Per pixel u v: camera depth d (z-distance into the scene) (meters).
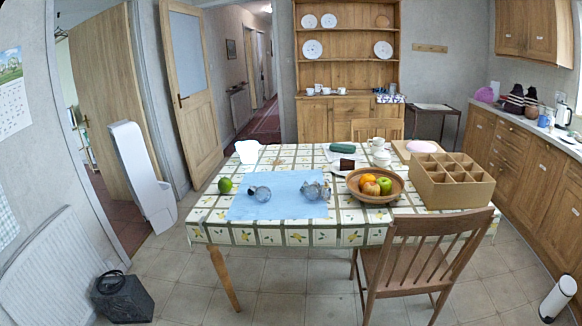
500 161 1.797
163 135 2.113
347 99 2.452
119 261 1.458
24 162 0.750
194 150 2.523
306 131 2.645
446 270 0.839
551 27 1.074
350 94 2.505
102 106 1.906
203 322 1.197
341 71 2.704
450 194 0.830
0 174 0.578
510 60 2.020
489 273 1.301
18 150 0.706
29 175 0.784
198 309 1.277
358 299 1.316
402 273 0.951
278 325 1.194
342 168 1.198
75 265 0.978
